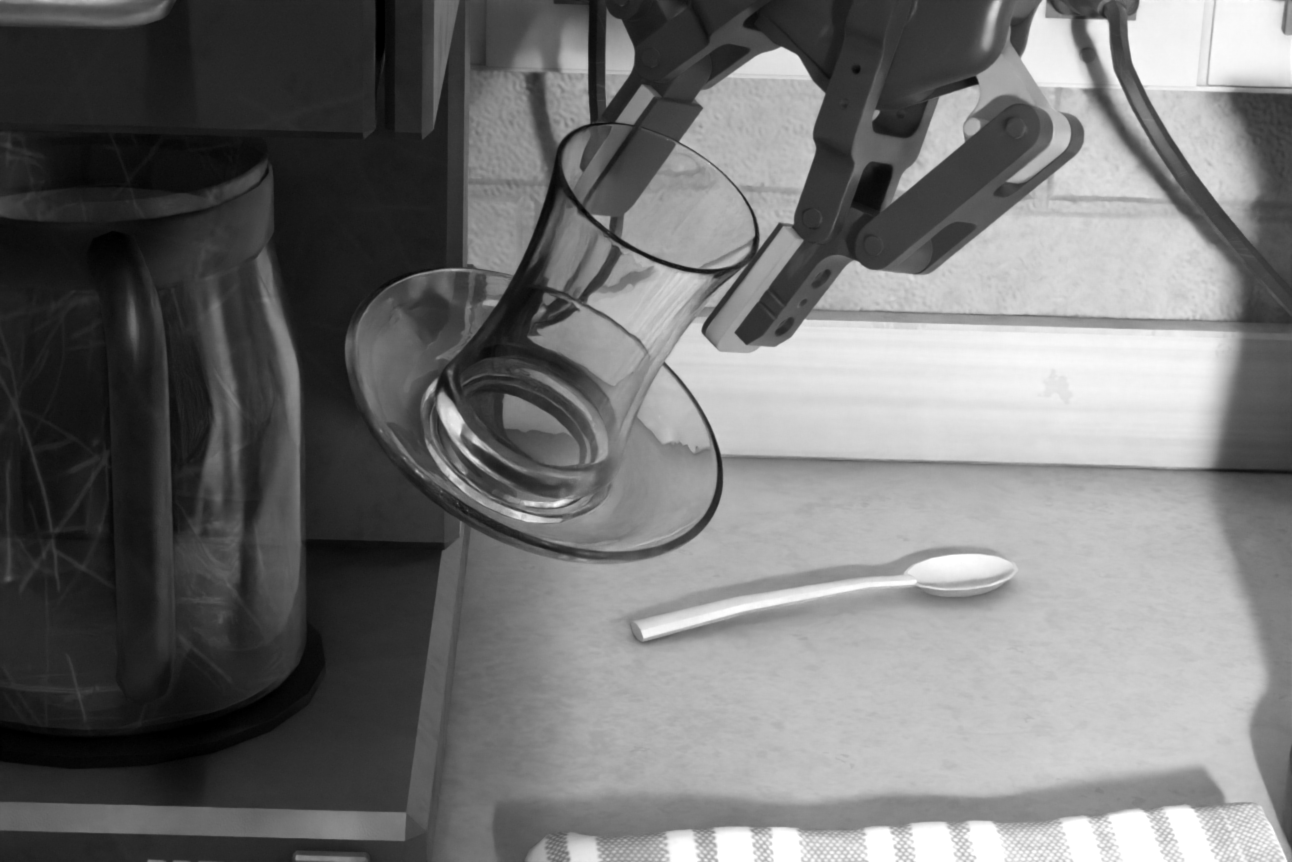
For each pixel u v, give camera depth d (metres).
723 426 1.328
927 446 1.331
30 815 0.951
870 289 1.327
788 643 1.174
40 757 0.973
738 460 1.333
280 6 0.861
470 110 1.299
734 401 1.324
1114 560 1.250
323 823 0.952
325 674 1.036
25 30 0.864
